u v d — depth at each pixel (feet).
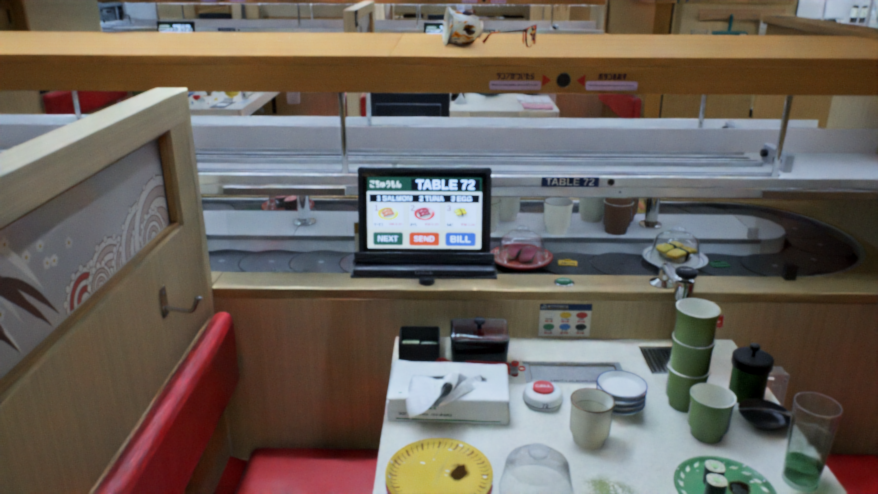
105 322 3.395
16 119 6.618
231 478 5.151
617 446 3.870
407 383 4.137
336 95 16.052
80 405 3.169
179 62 4.660
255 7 27.531
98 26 15.086
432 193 4.330
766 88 4.677
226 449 5.282
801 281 5.013
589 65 4.635
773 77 4.649
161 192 4.241
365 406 5.231
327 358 5.080
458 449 3.327
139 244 3.944
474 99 13.882
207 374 4.314
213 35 5.897
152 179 4.111
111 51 4.788
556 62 4.630
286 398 5.213
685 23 16.684
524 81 4.678
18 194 2.689
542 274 5.228
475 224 4.358
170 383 4.022
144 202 4.005
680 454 3.808
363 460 5.126
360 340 5.021
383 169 4.313
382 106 6.933
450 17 5.182
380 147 5.684
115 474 3.296
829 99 6.543
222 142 5.685
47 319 3.044
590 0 15.558
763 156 5.369
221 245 5.707
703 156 5.550
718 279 5.039
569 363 4.670
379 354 5.062
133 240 3.869
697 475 3.582
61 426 3.014
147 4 17.937
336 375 5.133
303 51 4.834
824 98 6.630
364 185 4.328
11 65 4.681
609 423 3.799
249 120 6.595
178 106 4.273
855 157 5.540
